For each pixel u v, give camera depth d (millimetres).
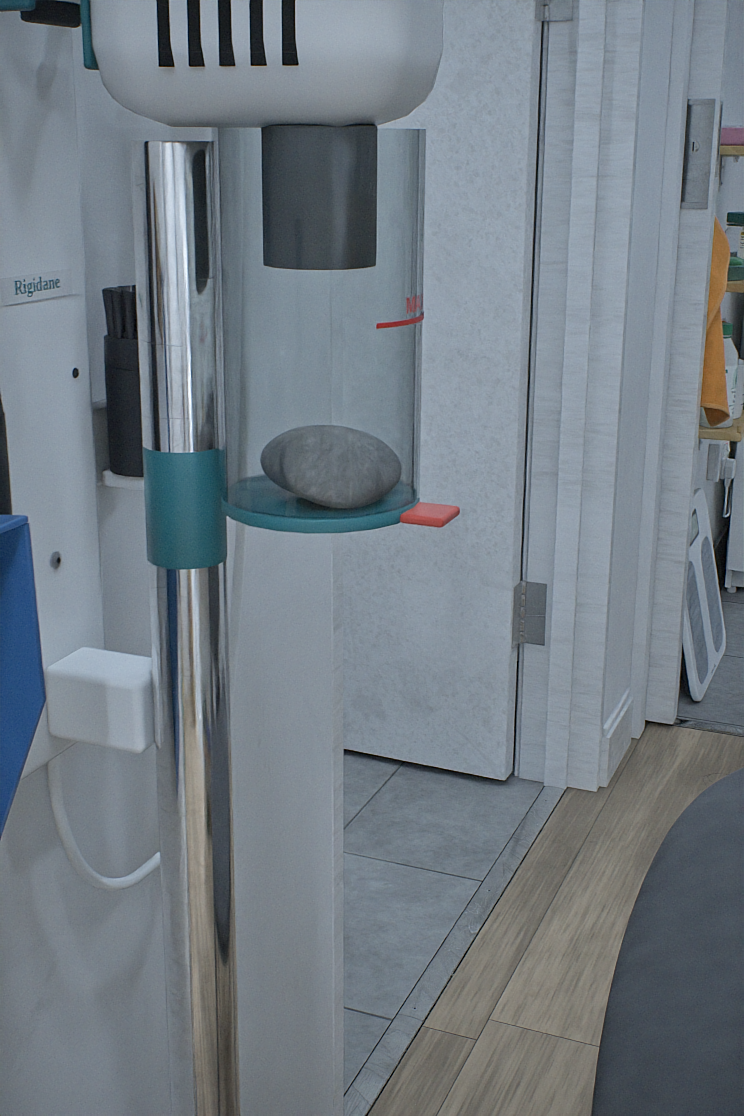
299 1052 1001
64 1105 708
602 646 1858
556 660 1877
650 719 2125
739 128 2099
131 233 671
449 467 1832
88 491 632
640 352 1854
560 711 1896
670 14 1779
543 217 1732
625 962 776
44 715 620
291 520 517
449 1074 1342
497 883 1680
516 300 1733
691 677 2190
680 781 1953
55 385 599
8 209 555
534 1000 1457
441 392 1808
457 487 1835
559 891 1667
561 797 1904
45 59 566
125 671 608
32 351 581
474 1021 1422
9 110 548
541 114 1704
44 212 577
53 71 572
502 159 1692
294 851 949
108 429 649
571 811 1865
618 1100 655
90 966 716
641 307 1825
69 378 608
